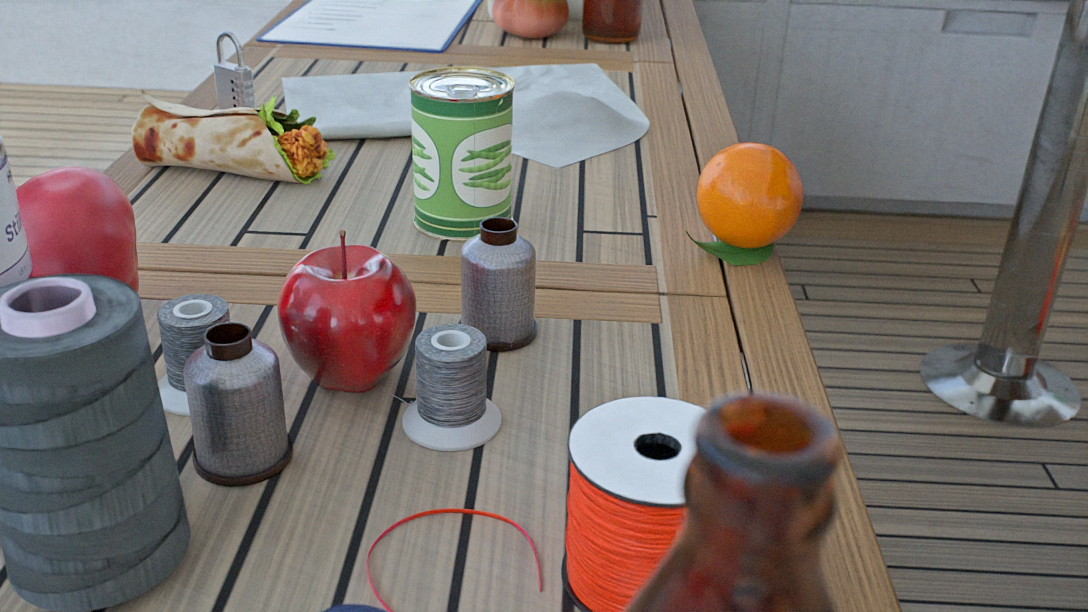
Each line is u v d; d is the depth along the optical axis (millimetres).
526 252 628
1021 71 1803
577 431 450
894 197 1924
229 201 830
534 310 689
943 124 1854
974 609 1074
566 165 917
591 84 1125
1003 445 1325
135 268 631
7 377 388
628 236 795
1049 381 1440
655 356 645
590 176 899
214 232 780
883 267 1758
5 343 394
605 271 741
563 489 530
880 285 1700
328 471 537
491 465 545
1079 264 1790
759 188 722
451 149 743
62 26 2407
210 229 784
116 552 434
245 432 512
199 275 718
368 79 1117
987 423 1367
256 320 669
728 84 1836
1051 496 1238
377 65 1167
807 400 607
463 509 510
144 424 428
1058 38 1774
